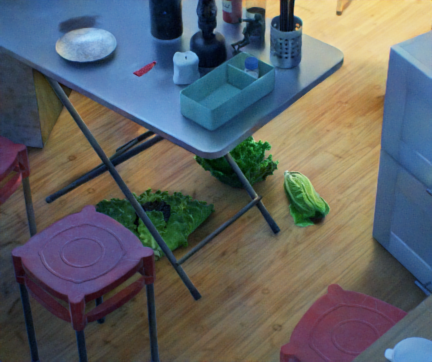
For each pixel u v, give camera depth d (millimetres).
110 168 3770
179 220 4014
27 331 3537
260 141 4225
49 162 4372
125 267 3286
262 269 3938
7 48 3612
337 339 3077
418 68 3468
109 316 3790
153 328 3515
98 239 3374
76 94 4685
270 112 3349
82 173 4322
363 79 4729
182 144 3270
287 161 4355
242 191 4233
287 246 4018
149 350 3680
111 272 3274
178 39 3630
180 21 3602
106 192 4241
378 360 2658
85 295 3210
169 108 3370
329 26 5018
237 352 3668
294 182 4166
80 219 3438
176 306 3818
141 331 3740
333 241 4033
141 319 3778
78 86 3462
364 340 3073
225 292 3861
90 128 4520
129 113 3362
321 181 4267
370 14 5082
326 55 3554
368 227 4082
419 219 3761
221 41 3496
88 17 3730
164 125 3311
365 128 4493
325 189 4234
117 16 3732
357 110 4578
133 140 4263
